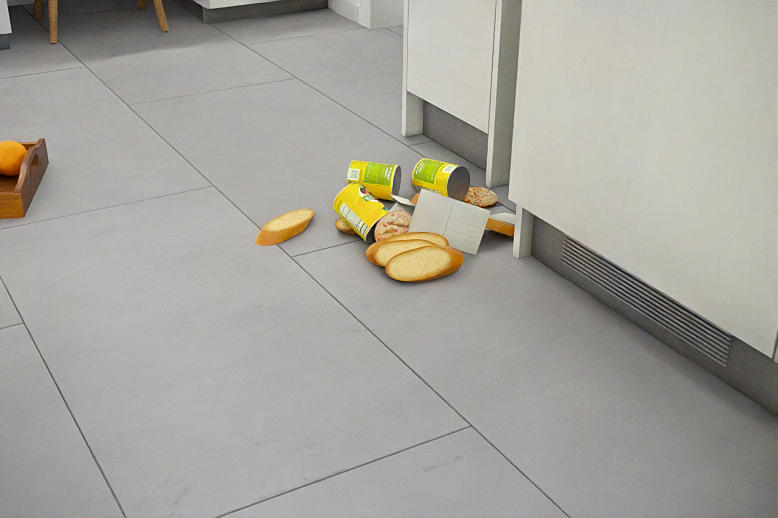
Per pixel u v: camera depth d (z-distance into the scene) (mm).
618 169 1634
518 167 1868
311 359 1654
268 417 1514
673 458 1441
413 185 2213
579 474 1408
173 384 1586
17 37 3296
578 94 1678
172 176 2308
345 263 1948
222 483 1382
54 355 1654
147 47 3213
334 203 2019
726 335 1578
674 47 1472
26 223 2085
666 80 1500
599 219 1703
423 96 2423
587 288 1854
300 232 2057
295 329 1734
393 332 1730
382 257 1897
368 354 1669
